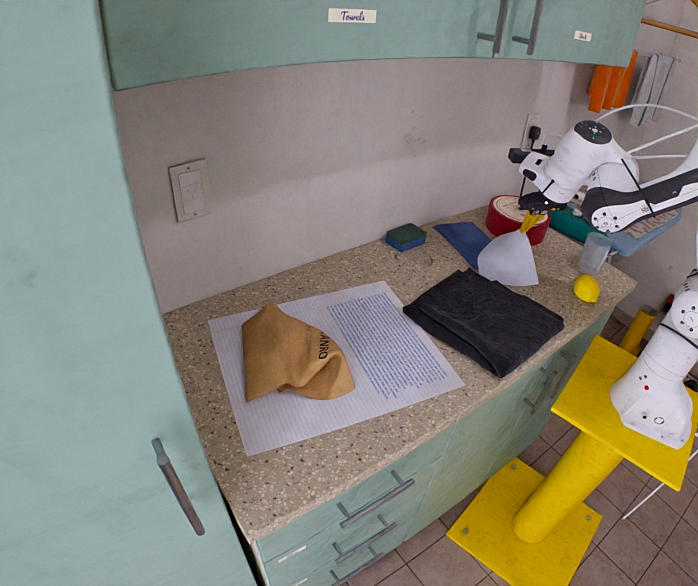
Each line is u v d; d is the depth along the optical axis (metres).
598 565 1.261
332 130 0.892
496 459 1.315
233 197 0.854
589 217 0.729
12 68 0.185
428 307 0.899
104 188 0.253
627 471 1.548
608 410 0.899
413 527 1.213
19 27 0.175
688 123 1.626
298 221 0.984
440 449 0.877
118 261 0.287
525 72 1.116
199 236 0.860
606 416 0.886
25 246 0.242
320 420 0.720
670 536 1.313
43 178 0.227
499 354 0.797
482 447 1.093
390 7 0.485
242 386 0.769
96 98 0.220
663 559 1.248
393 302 0.964
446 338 0.863
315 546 0.810
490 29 0.590
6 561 0.378
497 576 1.261
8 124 0.199
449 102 1.027
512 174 1.360
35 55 0.188
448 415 0.734
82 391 0.327
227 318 0.905
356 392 0.769
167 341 0.352
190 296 0.930
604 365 1.009
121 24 0.345
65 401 0.322
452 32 0.557
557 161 0.773
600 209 0.700
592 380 0.970
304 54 0.466
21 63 0.186
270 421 0.714
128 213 0.272
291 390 0.767
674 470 0.767
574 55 0.737
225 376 0.784
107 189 0.255
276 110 0.796
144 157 0.705
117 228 0.273
